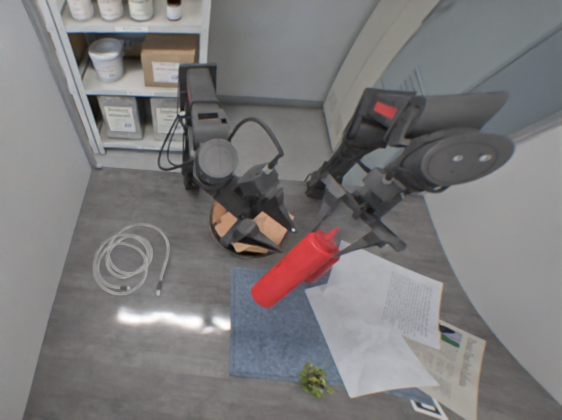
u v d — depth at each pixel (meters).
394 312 0.860
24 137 0.689
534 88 1.144
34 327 0.812
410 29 1.411
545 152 0.819
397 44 1.456
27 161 0.712
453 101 0.444
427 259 0.935
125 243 0.985
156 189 1.087
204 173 0.471
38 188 0.773
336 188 0.505
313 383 0.741
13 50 0.613
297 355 0.822
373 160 1.526
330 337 0.838
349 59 1.853
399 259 0.938
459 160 0.397
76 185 1.010
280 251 0.531
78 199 1.037
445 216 0.954
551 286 0.780
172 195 1.073
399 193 0.427
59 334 0.872
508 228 0.830
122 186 1.098
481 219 0.872
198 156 0.471
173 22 1.345
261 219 0.923
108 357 0.841
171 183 1.097
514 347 0.824
